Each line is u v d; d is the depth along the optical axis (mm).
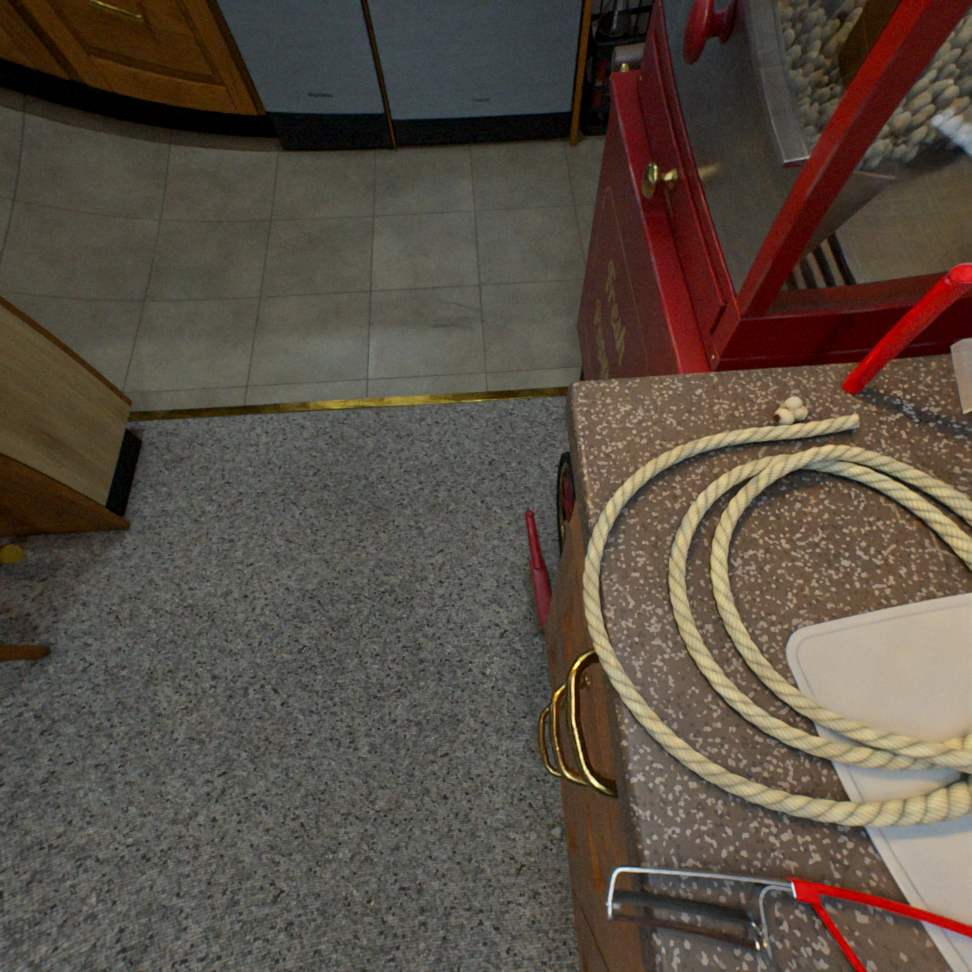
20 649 1159
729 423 381
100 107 1911
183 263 1700
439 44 1668
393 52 1679
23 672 1205
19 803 1113
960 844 280
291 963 1000
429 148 1928
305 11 1615
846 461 369
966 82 539
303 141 1884
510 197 1825
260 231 1760
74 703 1176
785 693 299
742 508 344
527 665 1201
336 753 1130
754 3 430
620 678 302
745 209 450
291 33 1648
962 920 271
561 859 1053
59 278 1659
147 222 1765
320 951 1003
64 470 1164
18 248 1693
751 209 441
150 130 1922
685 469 367
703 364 541
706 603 329
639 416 384
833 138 345
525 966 991
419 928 1012
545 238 1746
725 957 262
